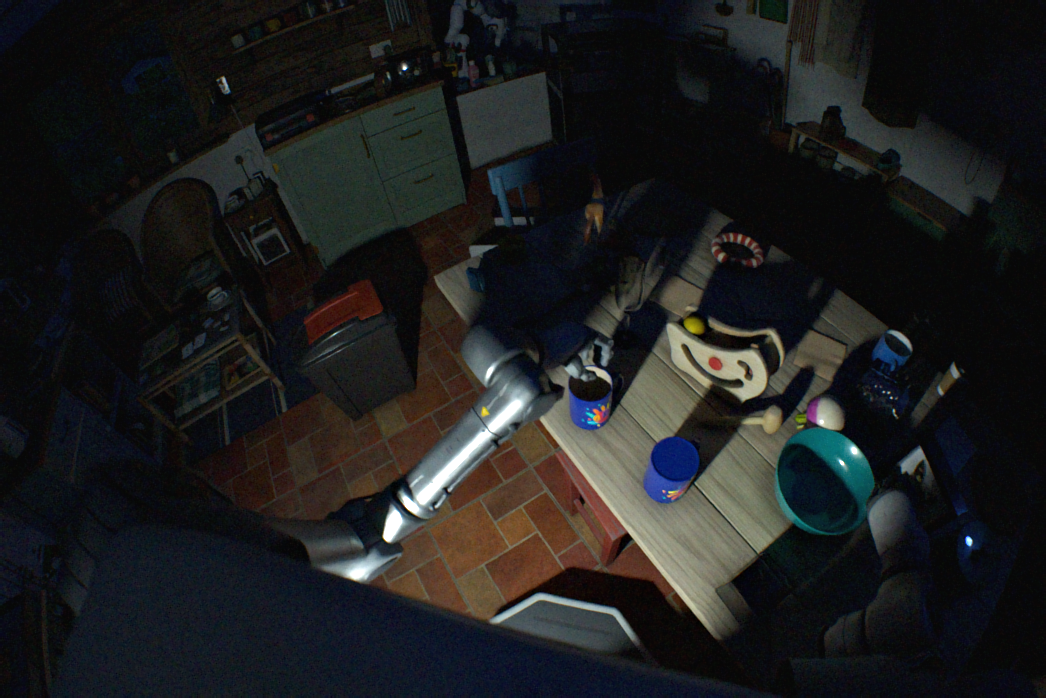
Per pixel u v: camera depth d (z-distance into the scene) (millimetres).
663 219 1192
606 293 1032
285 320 2308
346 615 94
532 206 2738
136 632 85
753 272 1022
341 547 423
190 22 1516
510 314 1024
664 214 1208
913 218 1705
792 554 579
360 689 80
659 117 2499
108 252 1912
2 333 963
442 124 2380
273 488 1604
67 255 1765
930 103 1484
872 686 90
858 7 1443
